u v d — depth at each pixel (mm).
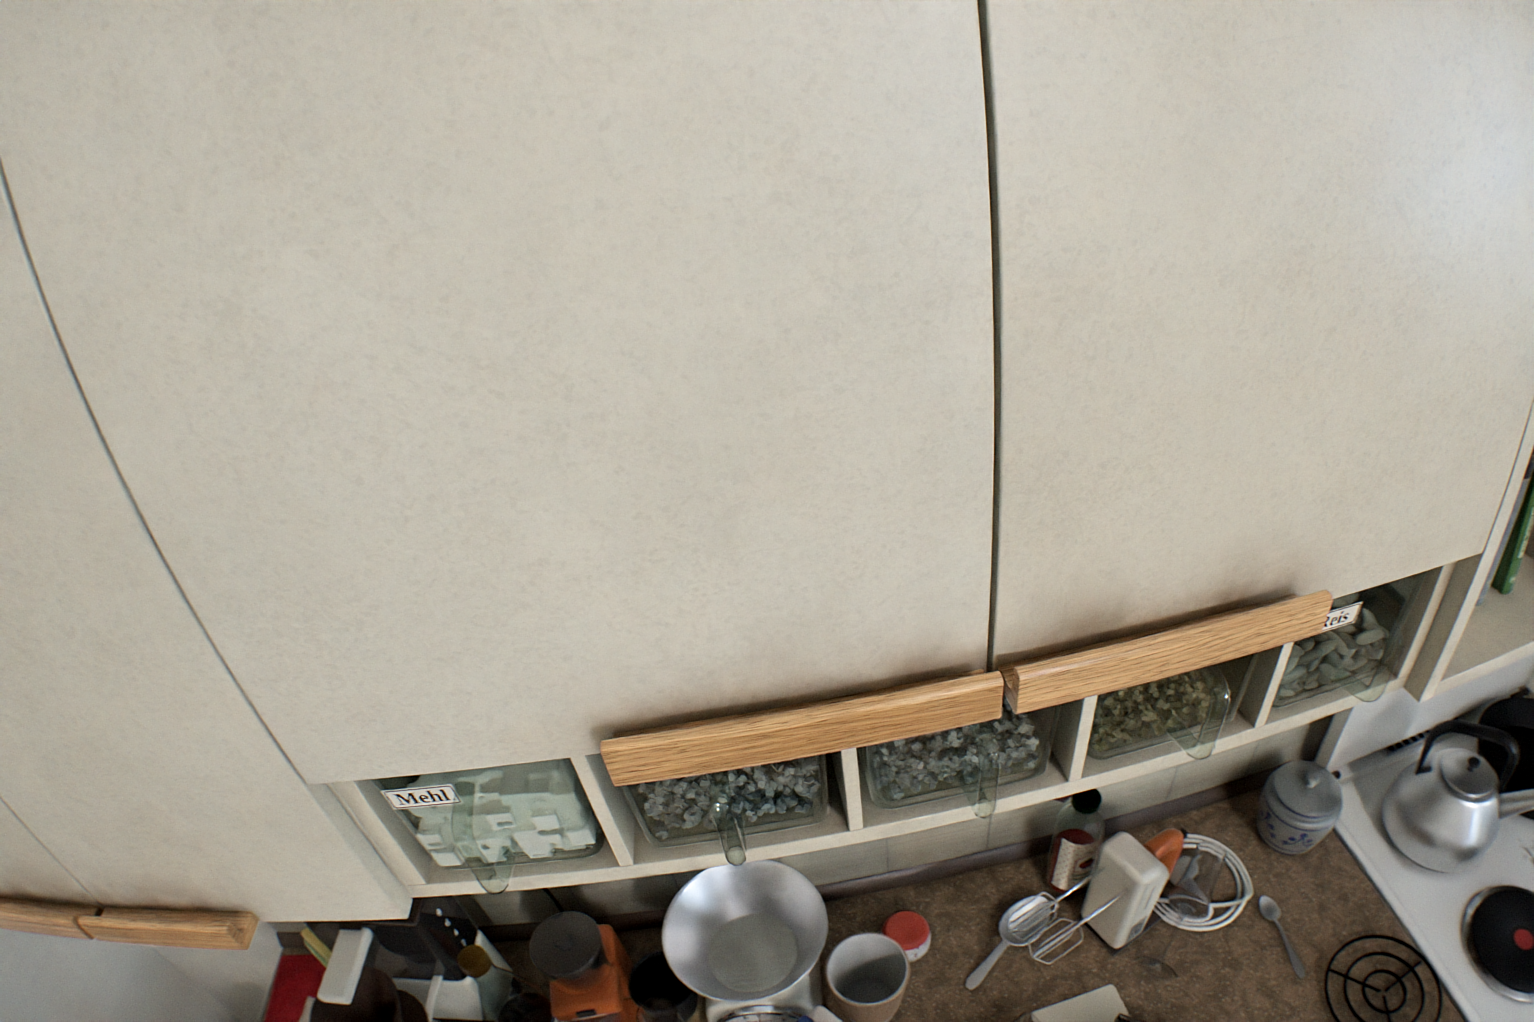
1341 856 915
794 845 488
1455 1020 648
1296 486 362
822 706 363
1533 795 754
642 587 345
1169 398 326
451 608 339
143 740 362
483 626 346
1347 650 489
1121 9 239
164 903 446
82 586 307
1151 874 793
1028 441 329
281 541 311
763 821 503
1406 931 785
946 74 248
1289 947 817
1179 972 837
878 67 245
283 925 997
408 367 280
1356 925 816
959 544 353
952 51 244
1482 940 716
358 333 271
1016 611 378
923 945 920
